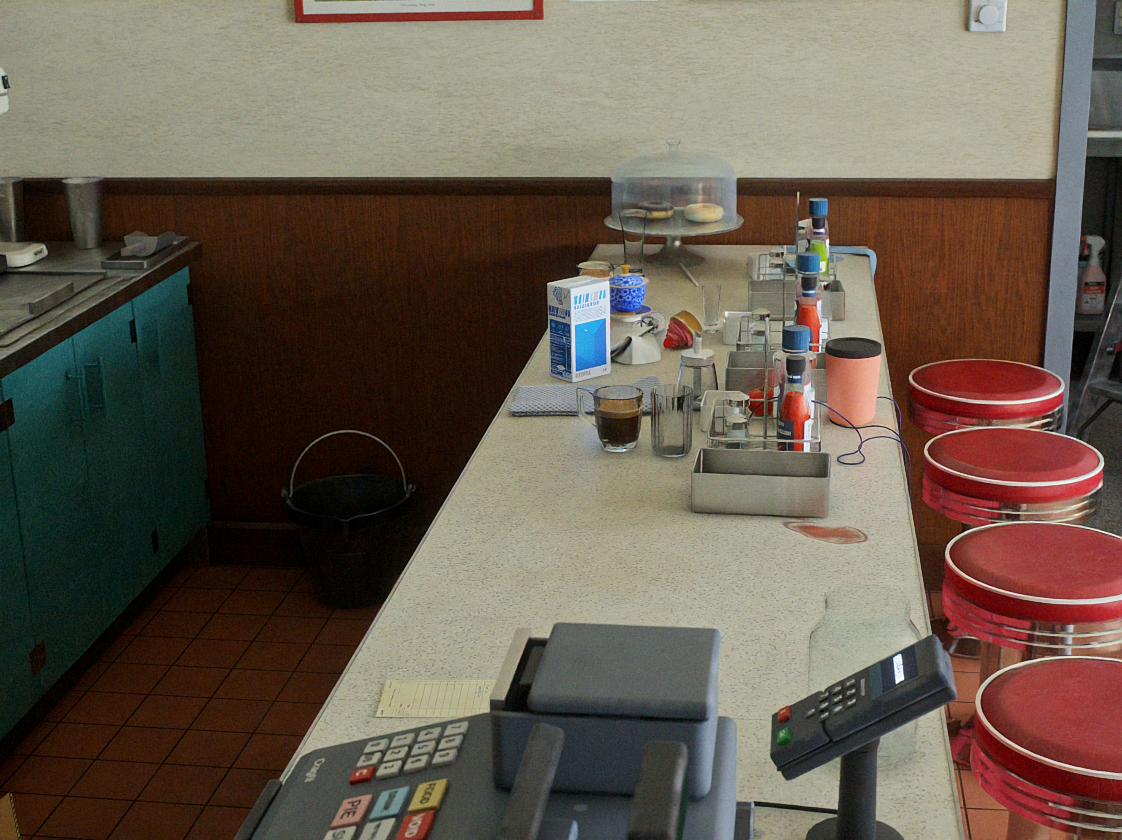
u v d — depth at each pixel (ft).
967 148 12.828
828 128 12.938
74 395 11.803
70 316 11.482
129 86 13.666
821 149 12.996
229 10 13.348
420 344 13.988
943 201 12.980
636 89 13.065
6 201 13.689
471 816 3.934
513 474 8.119
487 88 13.236
